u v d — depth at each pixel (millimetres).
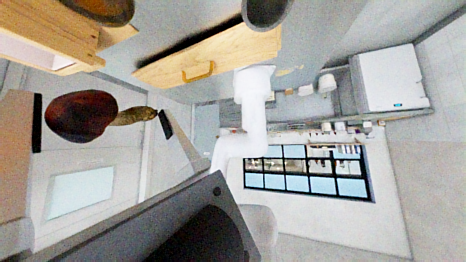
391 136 1523
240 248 56
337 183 1755
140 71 304
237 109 1771
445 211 1084
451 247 1062
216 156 308
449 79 1003
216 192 79
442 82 1044
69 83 1153
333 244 1614
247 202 2065
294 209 1827
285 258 1445
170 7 180
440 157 1091
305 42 254
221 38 213
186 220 59
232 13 191
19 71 860
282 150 2059
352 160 1735
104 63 220
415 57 1169
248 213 246
